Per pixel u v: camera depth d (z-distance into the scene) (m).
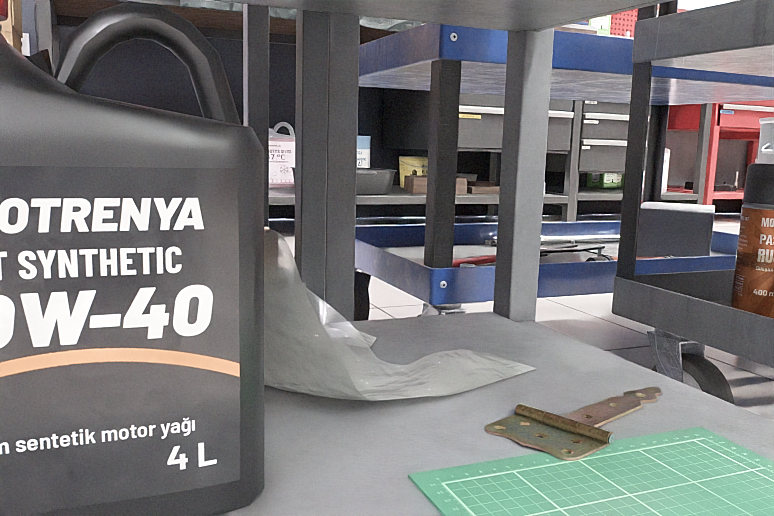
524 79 0.813
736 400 1.088
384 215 3.654
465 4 0.671
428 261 0.964
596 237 1.598
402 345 0.728
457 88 0.923
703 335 0.797
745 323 0.744
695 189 3.647
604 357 0.724
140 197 0.339
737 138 4.125
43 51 0.353
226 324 0.367
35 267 0.326
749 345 0.741
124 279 0.342
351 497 0.412
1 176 0.314
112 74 3.053
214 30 3.106
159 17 0.368
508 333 0.788
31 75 0.326
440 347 0.725
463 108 2.836
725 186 3.993
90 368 0.343
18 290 0.325
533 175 0.839
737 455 0.478
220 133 0.352
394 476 0.440
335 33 0.831
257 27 1.250
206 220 0.353
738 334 0.753
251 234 0.369
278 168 3.069
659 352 0.907
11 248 0.321
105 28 0.359
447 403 0.568
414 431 0.510
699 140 3.610
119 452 0.355
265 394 0.576
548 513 0.396
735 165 4.542
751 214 0.801
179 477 0.369
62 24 2.875
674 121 3.943
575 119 3.081
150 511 0.366
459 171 3.780
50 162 0.322
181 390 0.362
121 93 3.079
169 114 0.345
